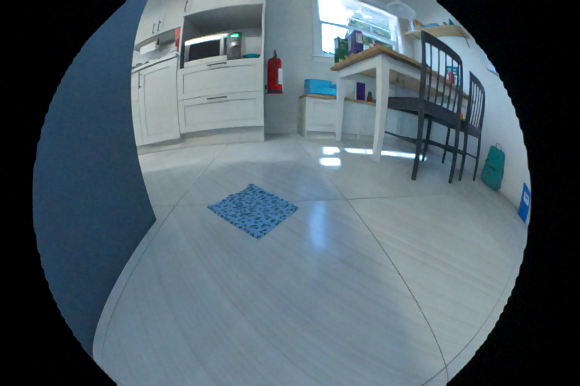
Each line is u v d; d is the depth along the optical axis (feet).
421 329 0.593
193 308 0.816
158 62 3.301
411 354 0.478
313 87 4.930
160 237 1.346
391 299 0.841
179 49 3.307
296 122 6.567
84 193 0.627
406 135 5.701
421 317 0.665
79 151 0.548
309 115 5.235
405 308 0.758
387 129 5.574
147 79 3.511
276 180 2.476
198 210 1.771
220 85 4.036
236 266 1.146
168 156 4.106
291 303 0.901
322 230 1.505
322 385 0.456
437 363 0.331
